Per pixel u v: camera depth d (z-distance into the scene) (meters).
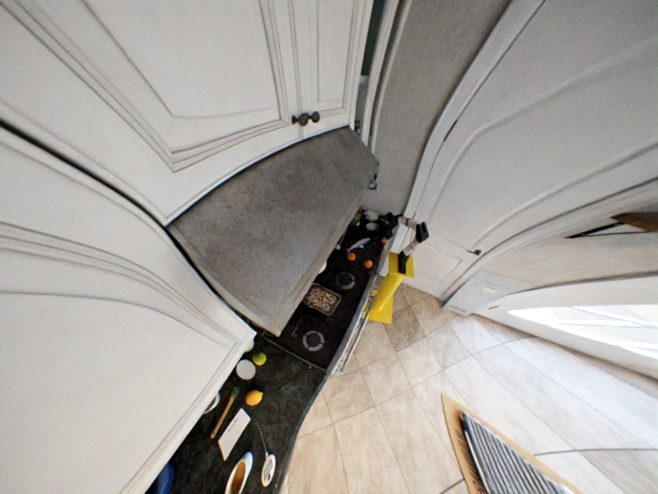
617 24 0.727
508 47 0.757
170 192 0.188
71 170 0.140
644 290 1.197
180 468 0.652
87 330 0.179
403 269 1.359
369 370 1.610
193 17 0.175
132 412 0.259
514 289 1.417
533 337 1.737
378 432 1.242
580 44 0.742
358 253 1.401
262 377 0.848
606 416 1.457
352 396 1.444
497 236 1.177
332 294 1.114
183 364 0.298
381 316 1.978
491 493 1.144
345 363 1.037
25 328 0.159
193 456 0.659
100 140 0.146
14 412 0.183
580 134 0.835
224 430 0.685
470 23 0.754
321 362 0.921
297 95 0.309
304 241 0.354
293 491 1.109
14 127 0.133
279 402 0.761
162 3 0.163
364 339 1.833
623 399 1.531
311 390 0.810
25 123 0.131
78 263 0.162
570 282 1.256
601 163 0.877
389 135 1.083
